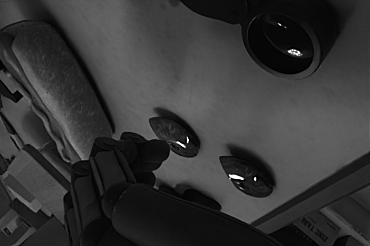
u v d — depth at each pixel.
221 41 0.217
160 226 0.132
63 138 0.352
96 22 0.278
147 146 0.197
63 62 0.309
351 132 0.205
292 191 0.276
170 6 0.222
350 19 0.162
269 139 0.251
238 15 0.166
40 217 1.098
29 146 0.408
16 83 0.309
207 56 0.232
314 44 0.156
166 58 0.258
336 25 0.162
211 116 0.273
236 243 0.125
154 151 0.198
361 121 0.195
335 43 0.174
